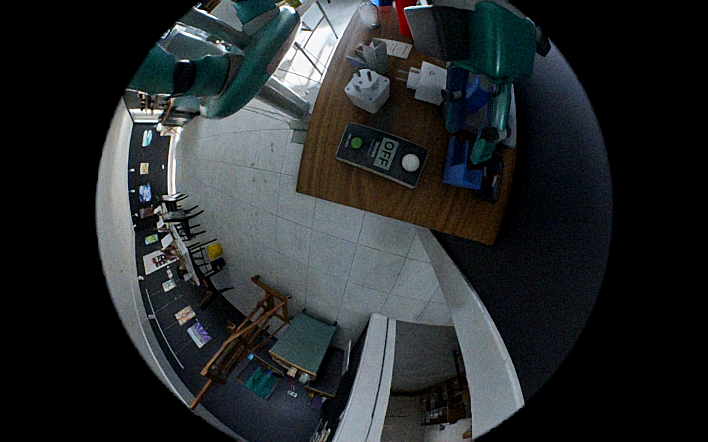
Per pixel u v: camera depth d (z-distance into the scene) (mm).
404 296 1252
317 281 1451
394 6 118
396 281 1239
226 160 1499
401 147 198
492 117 61
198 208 2017
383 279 1264
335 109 229
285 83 1108
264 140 1286
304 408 787
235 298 2277
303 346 1068
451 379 1426
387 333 1129
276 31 160
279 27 155
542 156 94
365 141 208
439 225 227
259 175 1376
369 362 777
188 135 1884
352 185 249
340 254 1312
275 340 2139
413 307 1255
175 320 914
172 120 1257
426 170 216
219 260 1901
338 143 241
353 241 1256
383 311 1344
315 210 1285
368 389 523
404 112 204
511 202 180
